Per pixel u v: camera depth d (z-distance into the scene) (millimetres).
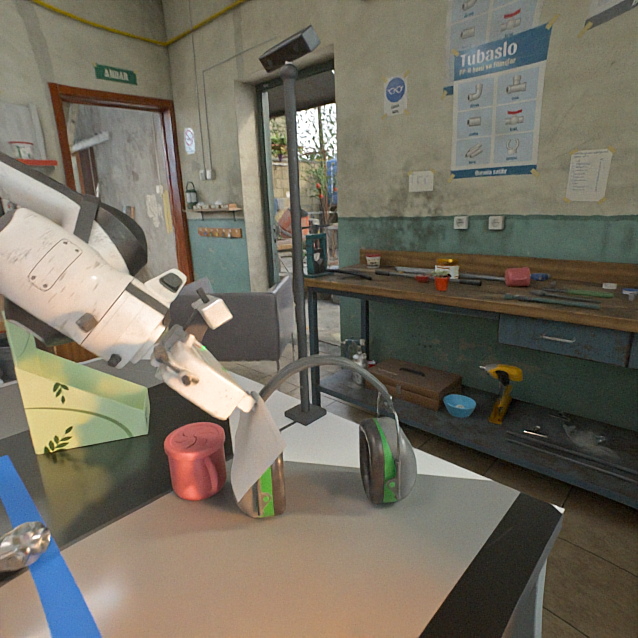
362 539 517
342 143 2609
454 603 428
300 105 5005
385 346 2729
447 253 2268
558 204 1883
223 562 492
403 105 2281
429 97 2174
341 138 2606
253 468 502
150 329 425
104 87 3326
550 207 1908
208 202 3721
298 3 2595
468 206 2165
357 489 607
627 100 1653
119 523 559
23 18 2946
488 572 462
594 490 1509
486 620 410
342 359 532
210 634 407
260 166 3464
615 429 1844
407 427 2357
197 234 3958
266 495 519
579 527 1600
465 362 2371
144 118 4149
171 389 967
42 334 441
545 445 1745
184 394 393
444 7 2021
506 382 2011
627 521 1630
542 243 1966
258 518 559
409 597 437
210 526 549
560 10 1738
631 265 1724
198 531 541
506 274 1799
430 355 2515
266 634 405
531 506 558
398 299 1902
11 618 445
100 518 569
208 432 617
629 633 1267
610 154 1713
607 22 1661
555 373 2055
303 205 10526
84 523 560
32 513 583
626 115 1661
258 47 2906
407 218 2417
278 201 9791
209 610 432
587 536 1558
